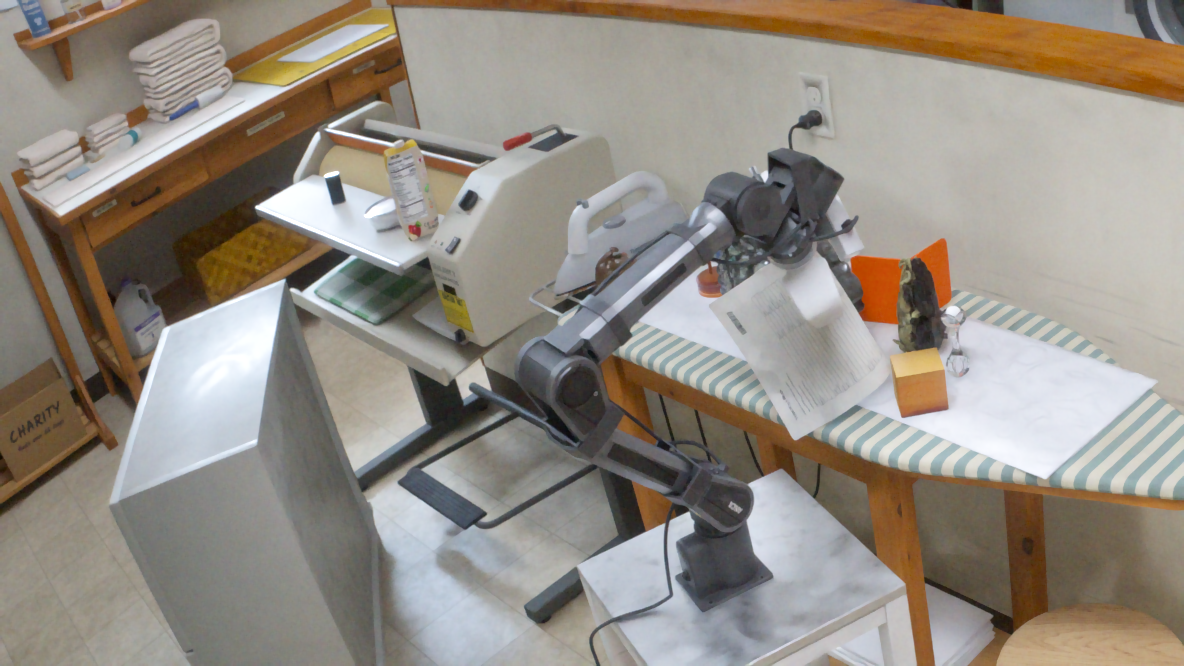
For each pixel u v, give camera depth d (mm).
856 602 1527
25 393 3529
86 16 3282
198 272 3622
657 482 1402
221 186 4051
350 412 3571
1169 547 2151
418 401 3573
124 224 3182
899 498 1758
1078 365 1771
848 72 1999
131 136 3365
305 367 2711
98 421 3593
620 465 1353
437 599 2864
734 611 1529
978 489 2387
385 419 3515
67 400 3471
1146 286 1874
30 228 3433
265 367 2266
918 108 1953
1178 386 1944
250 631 2235
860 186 2134
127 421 3734
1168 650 1950
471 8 2571
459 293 2262
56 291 3602
